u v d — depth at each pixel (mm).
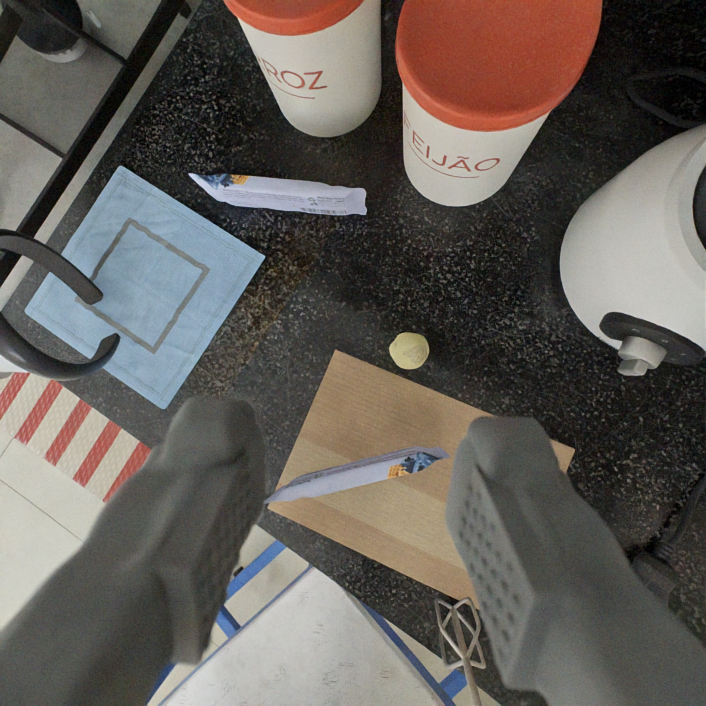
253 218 463
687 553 397
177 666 1336
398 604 420
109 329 470
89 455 1409
